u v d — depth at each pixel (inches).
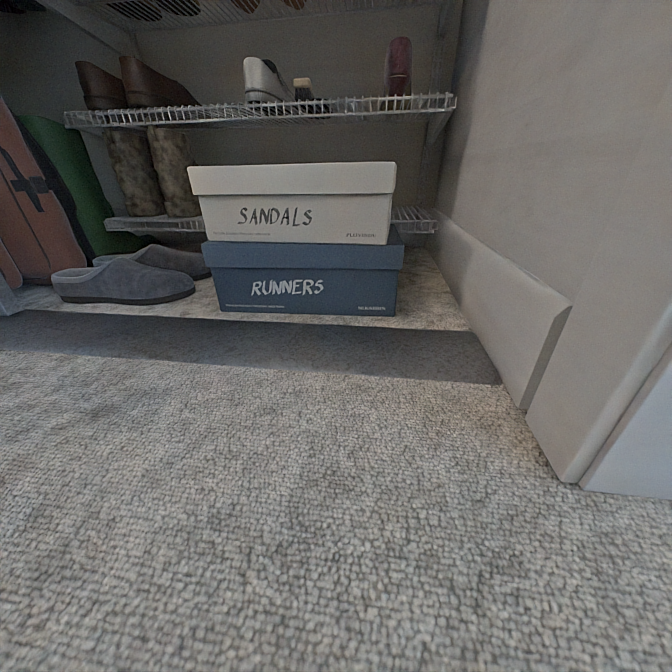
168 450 10.45
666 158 6.26
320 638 6.16
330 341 16.65
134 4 26.55
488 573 7.10
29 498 8.96
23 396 13.18
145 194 29.21
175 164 26.87
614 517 8.19
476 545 7.64
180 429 11.30
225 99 33.68
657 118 6.52
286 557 7.47
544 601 6.62
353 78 31.16
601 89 9.02
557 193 10.98
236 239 18.69
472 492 8.90
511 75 15.66
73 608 6.65
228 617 6.47
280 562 7.37
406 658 5.88
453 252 23.65
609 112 8.64
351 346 16.13
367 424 11.37
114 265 21.79
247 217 17.85
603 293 7.80
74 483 9.38
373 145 33.91
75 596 6.84
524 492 8.87
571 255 9.99
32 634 6.29
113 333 17.94
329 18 29.11
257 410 12.15
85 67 23.78
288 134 34.54
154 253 26.19
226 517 8.37
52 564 7.42
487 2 20.27
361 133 33.50
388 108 27.23
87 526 8.21
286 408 12.22
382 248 17.33
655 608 6.49
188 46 31.74
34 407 12.53
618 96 8.34
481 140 19.94
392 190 15.48
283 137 34.77
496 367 14.26
